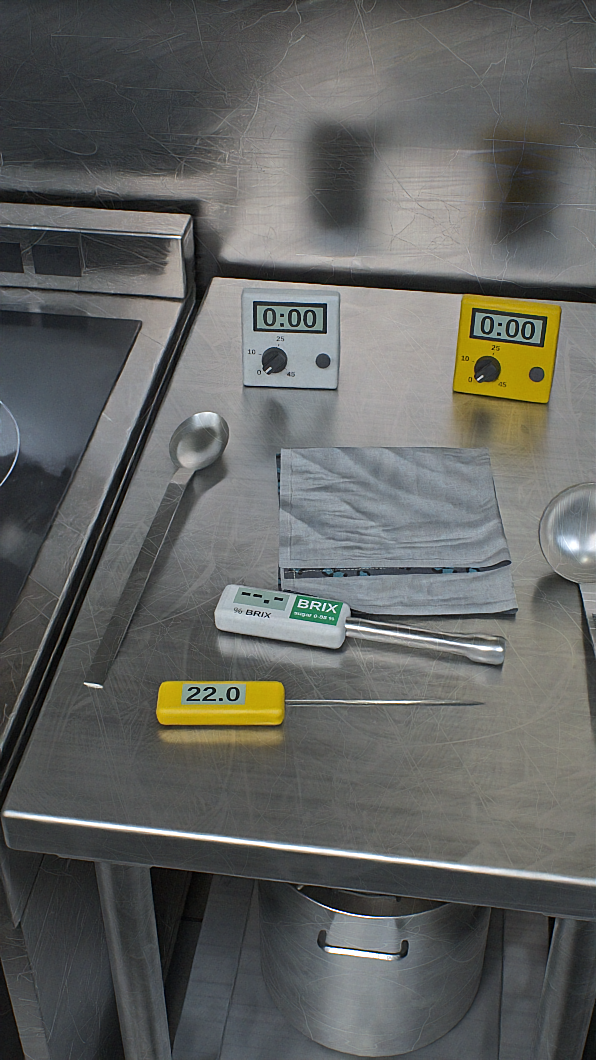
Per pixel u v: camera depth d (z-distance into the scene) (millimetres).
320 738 971
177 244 1404
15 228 1420
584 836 904
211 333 1386
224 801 928
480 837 904
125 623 1052
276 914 1414
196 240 1474
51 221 1423
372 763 953
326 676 1017
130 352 1367
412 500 1168
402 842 901
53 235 1419
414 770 948
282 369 1289
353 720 983
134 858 929
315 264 1471
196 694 980
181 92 1372
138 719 985
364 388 1309
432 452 1215
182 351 1364
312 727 979
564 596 1083
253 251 1472
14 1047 1265
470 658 1021
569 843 900
